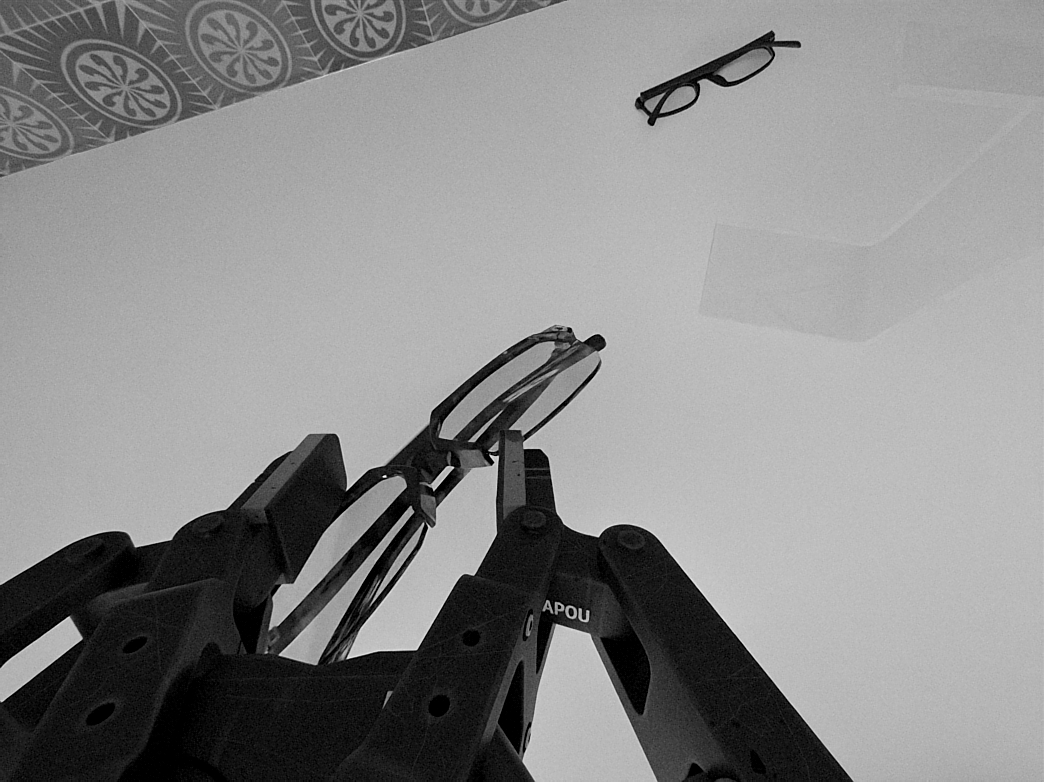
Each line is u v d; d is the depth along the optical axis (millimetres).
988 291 318
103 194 441
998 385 300
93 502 351
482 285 365
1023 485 282
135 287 405
